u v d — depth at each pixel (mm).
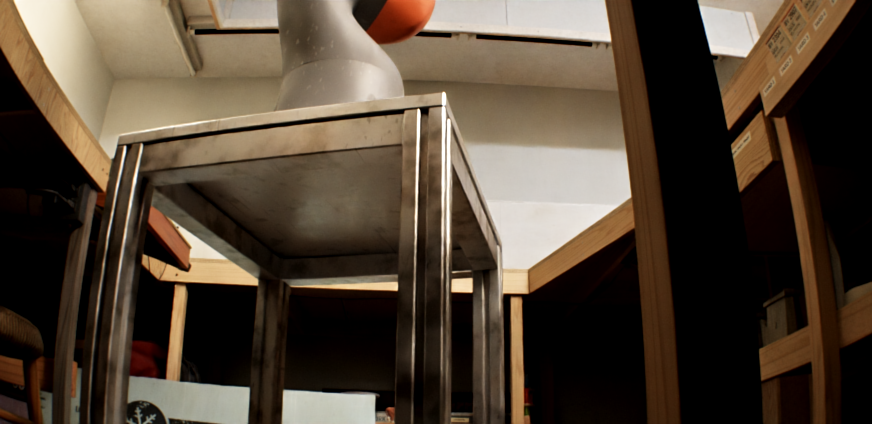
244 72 3456
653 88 299
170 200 784
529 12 2785
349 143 670
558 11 2799
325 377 2948
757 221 1383
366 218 934
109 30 3036
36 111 1191
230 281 2287
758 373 252
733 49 2789
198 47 3230
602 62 3360
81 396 623
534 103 3539
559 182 3377
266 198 873
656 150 287
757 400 248
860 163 1117
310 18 915
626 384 3017
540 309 2831
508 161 3401
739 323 260
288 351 2980
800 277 1710
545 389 2970
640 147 306
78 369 2002
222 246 933
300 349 2987
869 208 1307
